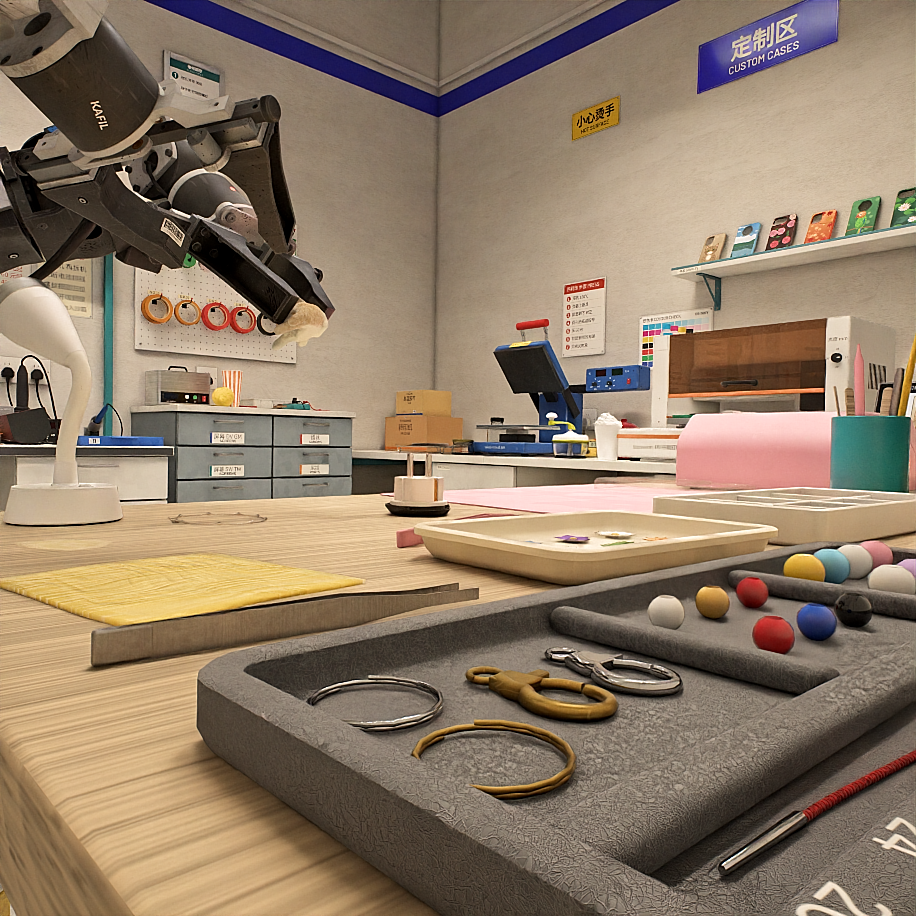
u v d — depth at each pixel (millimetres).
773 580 257
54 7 373
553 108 3272
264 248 613
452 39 3762
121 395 2858
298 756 110
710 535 336
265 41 3211
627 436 2304
